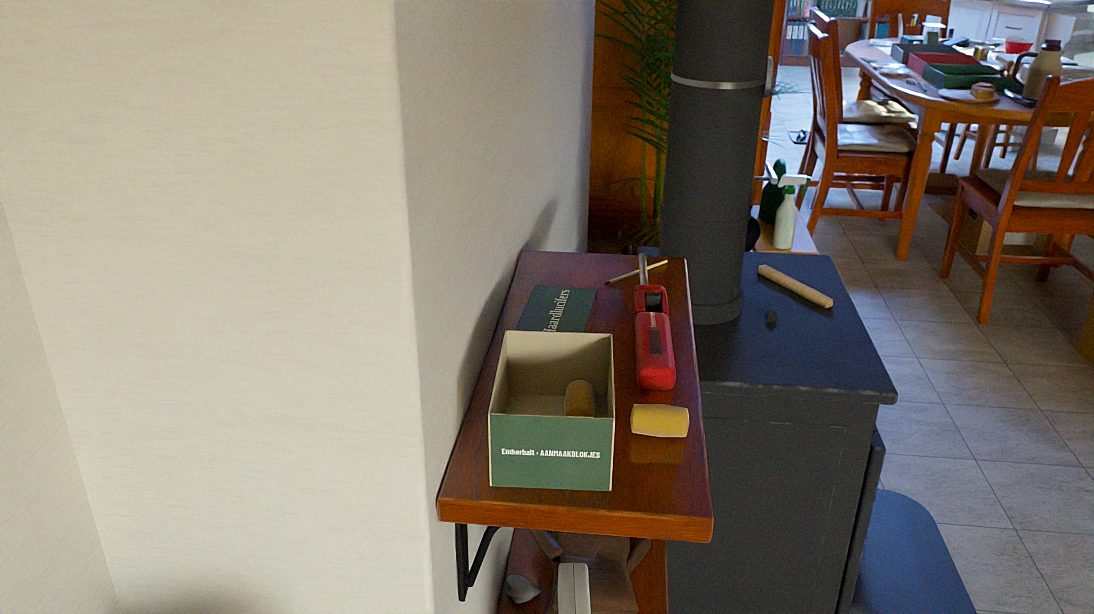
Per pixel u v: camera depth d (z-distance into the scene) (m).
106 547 0.608
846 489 1.404
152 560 0.608
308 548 0.587
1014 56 4.124
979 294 3.543
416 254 0.496
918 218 4.354
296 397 0.531
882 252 3.944
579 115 1.903
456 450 0.631
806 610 1.523
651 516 0.568
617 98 3.719
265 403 0.536
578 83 1.811
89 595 0.596
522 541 1.034
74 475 0.572
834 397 1.312
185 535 0.594
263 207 0.476
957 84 3.532
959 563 2.130
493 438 0.575
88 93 0.457
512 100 0.850
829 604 1.517
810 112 6.389
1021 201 3.138
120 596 0.629
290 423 0.541
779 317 1.523
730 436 1.378
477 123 0.667
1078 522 2.271
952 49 4.227
